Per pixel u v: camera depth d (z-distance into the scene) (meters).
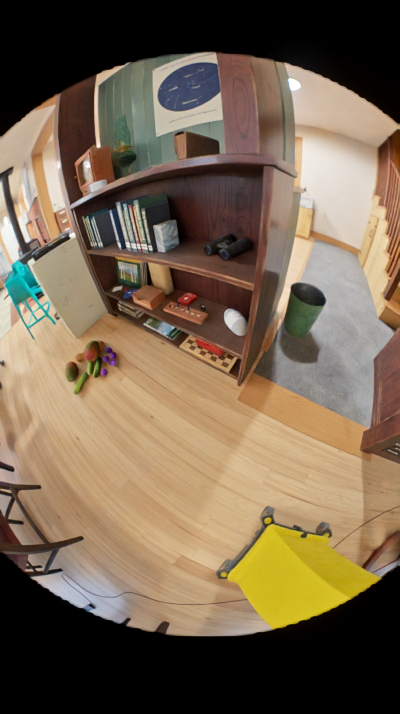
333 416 0.763
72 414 0.832
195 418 0.836
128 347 1.145
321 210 2.266
